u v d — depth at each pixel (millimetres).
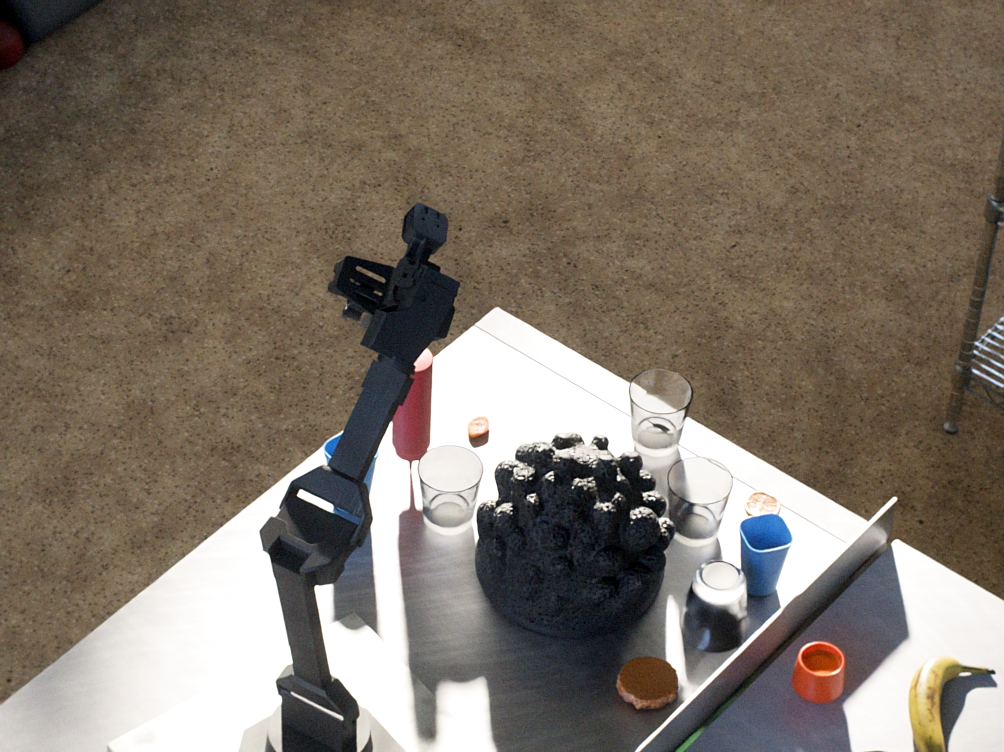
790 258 5776
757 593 3921
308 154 5942
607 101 6102
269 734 3607
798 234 5828
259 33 6218
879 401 5500
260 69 6131
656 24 6295
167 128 5983
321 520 3361
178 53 6158
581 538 3773
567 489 3780
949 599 3941
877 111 6114
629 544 3798
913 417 5473
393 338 3359
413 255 3470
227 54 6162
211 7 6275
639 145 6005
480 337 4268
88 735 3718
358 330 5580
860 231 5842
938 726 3742
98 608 5060
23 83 6067
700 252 5778
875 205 5900
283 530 3350
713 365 5551
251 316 5596
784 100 6128
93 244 5723
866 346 5605
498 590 3872
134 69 6114
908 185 5949
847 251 5798
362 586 3916
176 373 5478
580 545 3778
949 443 5428
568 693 3799
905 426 5455
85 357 5498
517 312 5634
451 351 4244
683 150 5999
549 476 3794
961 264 5784
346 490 3358
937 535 5262
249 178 5882
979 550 5240
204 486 5275
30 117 5990
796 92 6148
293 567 3342
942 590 3952
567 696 3795
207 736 3706
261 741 3692
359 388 5469
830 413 5472
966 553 5233
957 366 5338
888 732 3774
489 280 5695
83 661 3804
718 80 6167
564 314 5635
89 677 3786
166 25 6224
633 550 3804
